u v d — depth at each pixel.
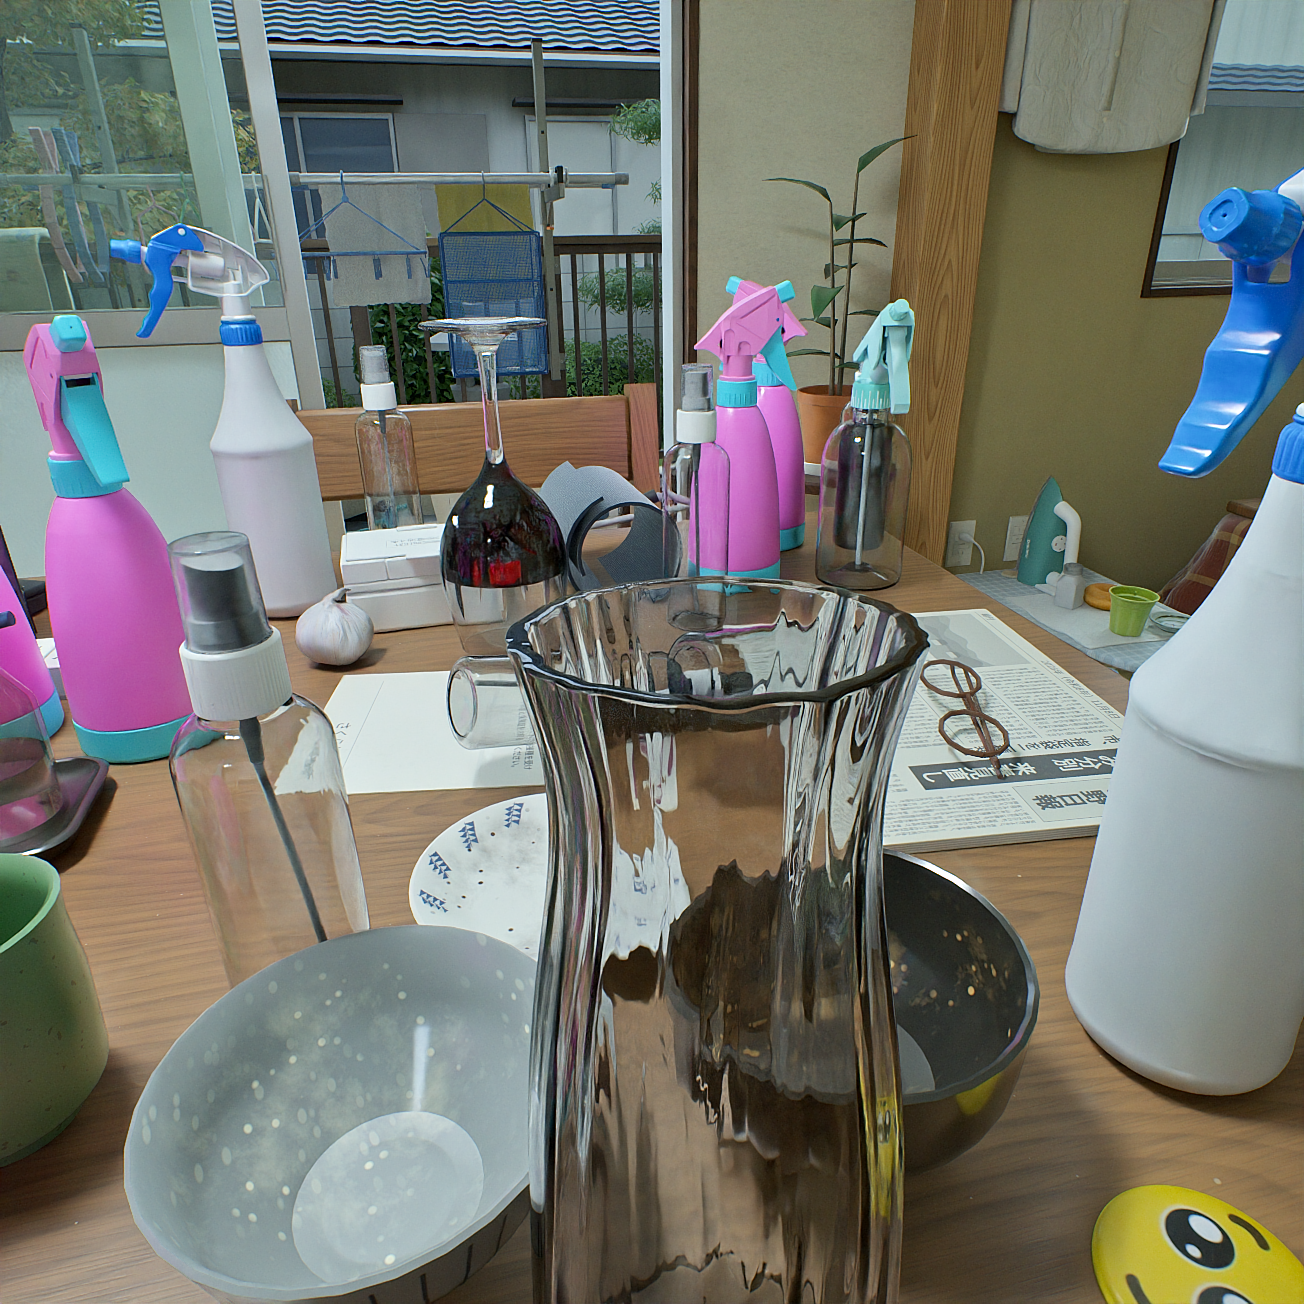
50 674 0.575
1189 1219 0.257
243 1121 0.262
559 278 3.351
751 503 0.709
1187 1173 0.277
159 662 0.497
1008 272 2.067
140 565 0.483
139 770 0.503
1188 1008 0.283
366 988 0.291
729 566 0.725
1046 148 1.941
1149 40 1.860
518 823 0.428
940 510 2.132
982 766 0.480
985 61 1.757
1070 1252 0.256
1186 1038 0.288
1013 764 0.481
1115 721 0.523
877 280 2.003
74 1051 0.285
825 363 2.050
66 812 0.456
